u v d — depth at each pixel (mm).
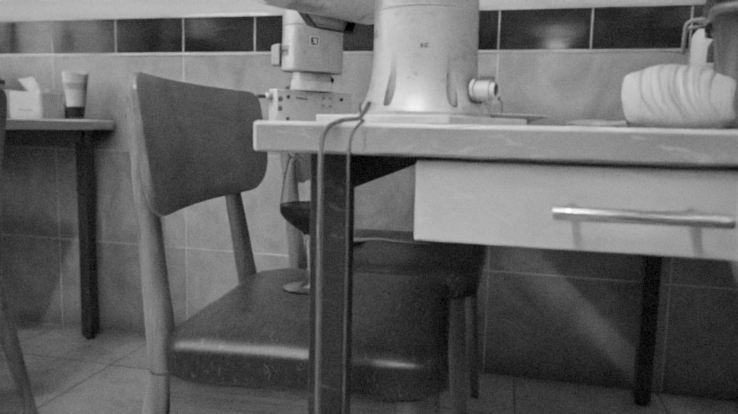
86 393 1581
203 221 1930
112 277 2035
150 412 809
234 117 1079
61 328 2073
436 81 637
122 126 1963
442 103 632
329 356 630
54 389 1601
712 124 532
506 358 1742
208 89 1001
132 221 1993
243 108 1113
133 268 2011
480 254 1367
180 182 857
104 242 2028
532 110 1651
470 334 1568
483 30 1659
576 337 1688
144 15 1910
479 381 1598
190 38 1872
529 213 524
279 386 757
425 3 633
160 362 804
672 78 538
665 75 541
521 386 1679
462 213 538
